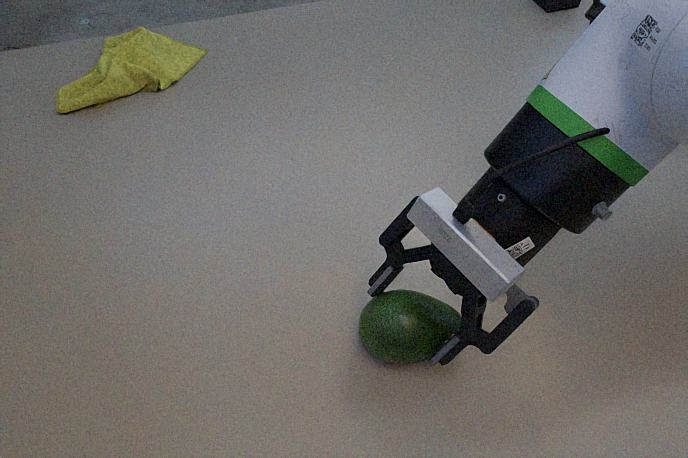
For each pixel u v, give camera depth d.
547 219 0.409
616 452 0.482
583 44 0.377
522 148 0.391
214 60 0.820
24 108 0.736
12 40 2.079
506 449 0.480
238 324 0.546
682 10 0.306
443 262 0.465
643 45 0.328
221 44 0.847
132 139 0.707
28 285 0.565
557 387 0.518
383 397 0.505
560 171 0.377
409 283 0.584
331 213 0.641
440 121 0.752
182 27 0.872
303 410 0.495
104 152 0.690
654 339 0.554
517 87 0.807
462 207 0.384
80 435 0.474
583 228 0.407
